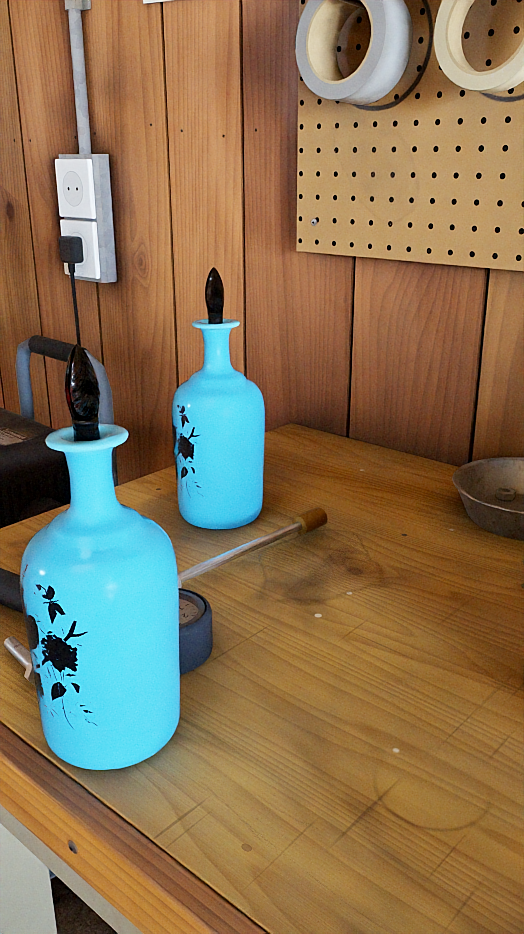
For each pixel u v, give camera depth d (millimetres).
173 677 478
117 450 1389
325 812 444
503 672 564
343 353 1011
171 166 1122
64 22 1188
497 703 532
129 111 1148
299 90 919
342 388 1027
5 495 1071
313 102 911
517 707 528
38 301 1429
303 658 580
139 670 450
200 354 1185
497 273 849
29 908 830
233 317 1121
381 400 992
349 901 391
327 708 528
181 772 473
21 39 1264
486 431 907
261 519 804
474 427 923
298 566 711
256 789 460
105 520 442
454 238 842
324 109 904
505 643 597
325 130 910
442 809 446
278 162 998
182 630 551
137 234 1207
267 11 950
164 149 1122
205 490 761
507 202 794
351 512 819
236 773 472
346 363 1012
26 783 470
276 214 1022
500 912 385
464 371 905
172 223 1151
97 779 468
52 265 1370
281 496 858
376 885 399
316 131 919
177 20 1045
